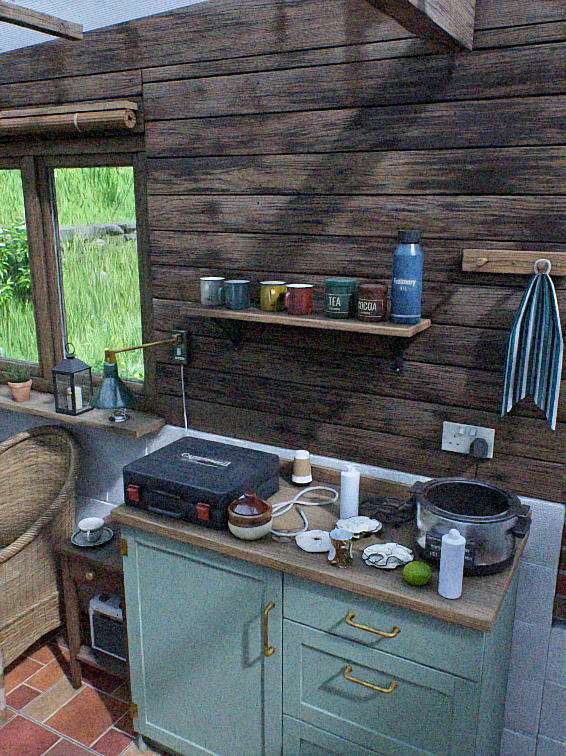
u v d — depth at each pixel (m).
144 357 2.506
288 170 2.001
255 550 1.742
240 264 2.159
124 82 2.216
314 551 1.728
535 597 1.930
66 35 2.116
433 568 1.661
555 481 1.828
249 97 2.009
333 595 1.669
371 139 1.859
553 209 1.676
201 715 2.019
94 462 2.704
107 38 2.207
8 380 2.894
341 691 1.736
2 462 2.710
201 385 2.349
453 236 1.810
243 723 1.939
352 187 1.917
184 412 2.393
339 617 1.675
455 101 1.751
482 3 1.648
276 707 1.850
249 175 2.068
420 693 1.619
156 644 2.045
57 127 2.314
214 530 1.847
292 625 1.755
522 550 1.789
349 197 1.928
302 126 1.949
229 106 2.048
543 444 1.821
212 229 2.179
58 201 6.578
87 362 4.297
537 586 1.920
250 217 2.100
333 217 1.966
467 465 1.940
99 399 2.084
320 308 2.055
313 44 1.876
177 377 2.394
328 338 2.064
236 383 2.273
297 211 2.017
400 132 1.817
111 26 2.189
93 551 2.310
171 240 2.269
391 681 1.641
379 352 1.992
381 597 1.574
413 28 1.439
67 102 2.375
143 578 2.005
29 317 4.813
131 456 2.595
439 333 1.890
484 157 1.727
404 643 1.600
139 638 2.064
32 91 2.418
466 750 1.584
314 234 2.073
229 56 2.009
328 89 1.886
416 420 1.985
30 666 2.622
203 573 1.880
